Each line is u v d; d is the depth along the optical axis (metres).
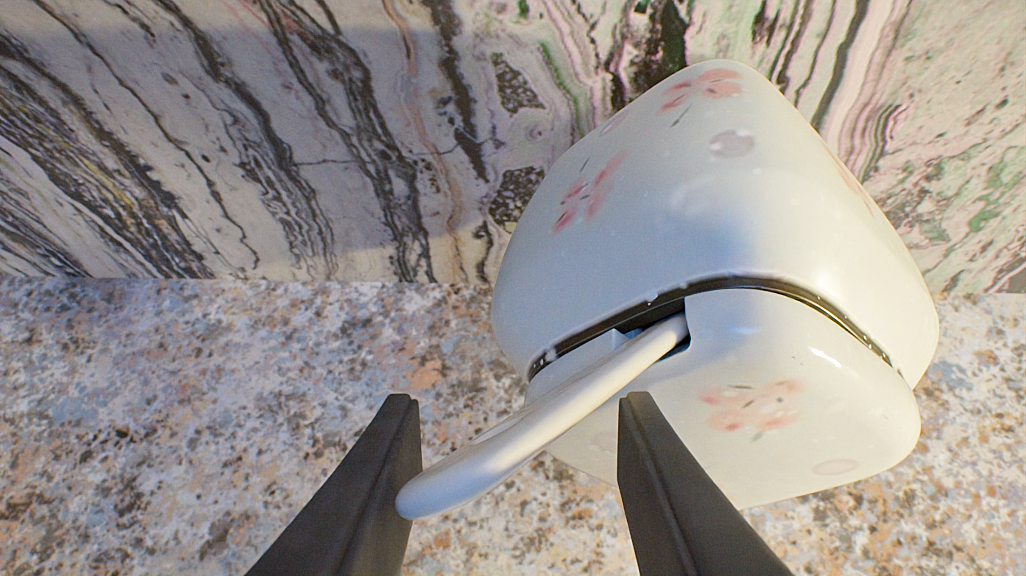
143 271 0.292
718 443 0.129
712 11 0.161
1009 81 0.175
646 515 0.076
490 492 0.245
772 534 0.233
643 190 0.126
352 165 0.220
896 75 0.175
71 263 0.289
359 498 0.070
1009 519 0.231
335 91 0.190
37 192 0.242
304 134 0.207
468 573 0.232
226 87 0.191
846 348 0.114
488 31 0.169
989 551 0.227
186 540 0.242
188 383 0.272
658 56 0.174
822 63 0.173
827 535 0.232
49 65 0.186
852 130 0.194
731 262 0.115
